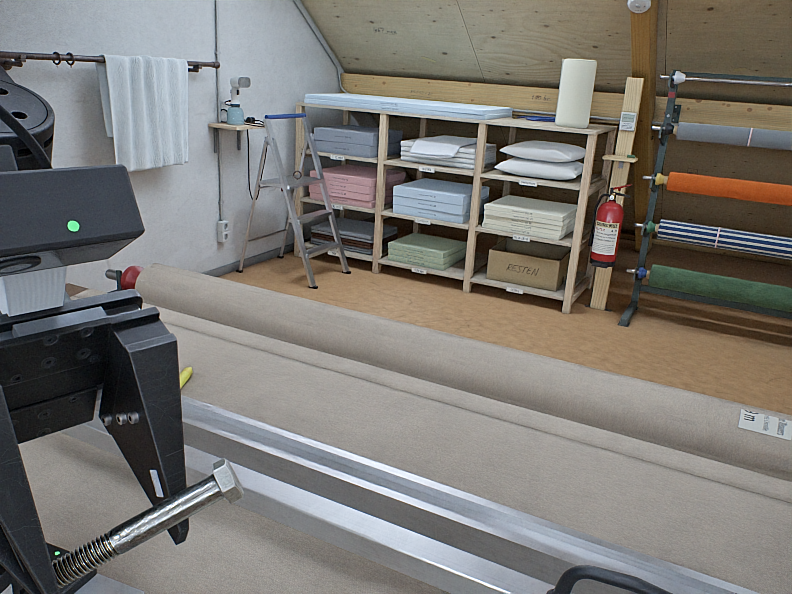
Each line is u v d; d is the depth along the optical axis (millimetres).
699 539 750
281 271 4623
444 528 685
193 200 4097
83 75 3264
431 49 4661
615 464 886
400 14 4419
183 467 327
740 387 3297
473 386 1180
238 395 1000
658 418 1049
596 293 4261
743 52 3758
